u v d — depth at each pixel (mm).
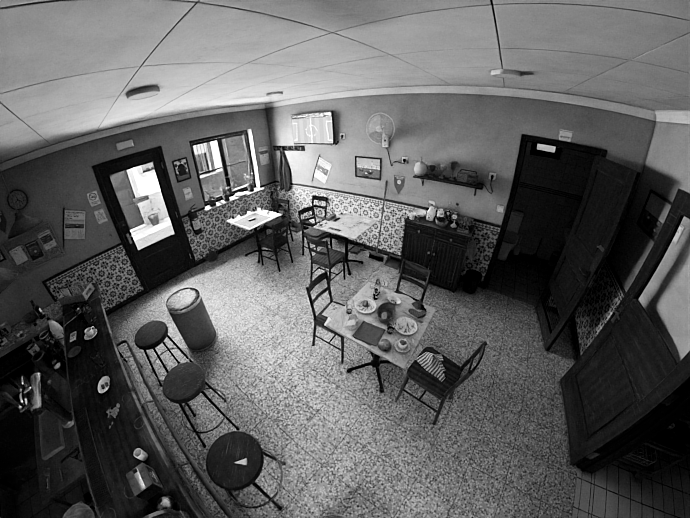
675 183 816
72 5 288
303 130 4048
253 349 2685
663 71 369
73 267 2791
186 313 2413
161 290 3808
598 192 1516
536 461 1222
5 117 696
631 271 1290
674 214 709
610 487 796
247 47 904
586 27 377
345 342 2656
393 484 1395
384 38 882
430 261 3157
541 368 1886
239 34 735
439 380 1663
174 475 814
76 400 1083
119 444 901
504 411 1656
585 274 1568
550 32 502
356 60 1327
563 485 991
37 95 659
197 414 2017
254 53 1012
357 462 1581
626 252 1420
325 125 3710
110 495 684
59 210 2490
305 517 1272
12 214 2042
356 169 3781
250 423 1941
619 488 750
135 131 2949
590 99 1375
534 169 3028
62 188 2450
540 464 1191
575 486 943
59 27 337
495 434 1517
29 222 1174
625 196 1132
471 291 3009
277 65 1334
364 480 1456
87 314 1781
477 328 2522
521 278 3122
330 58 1257
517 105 1942
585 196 1739
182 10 473
